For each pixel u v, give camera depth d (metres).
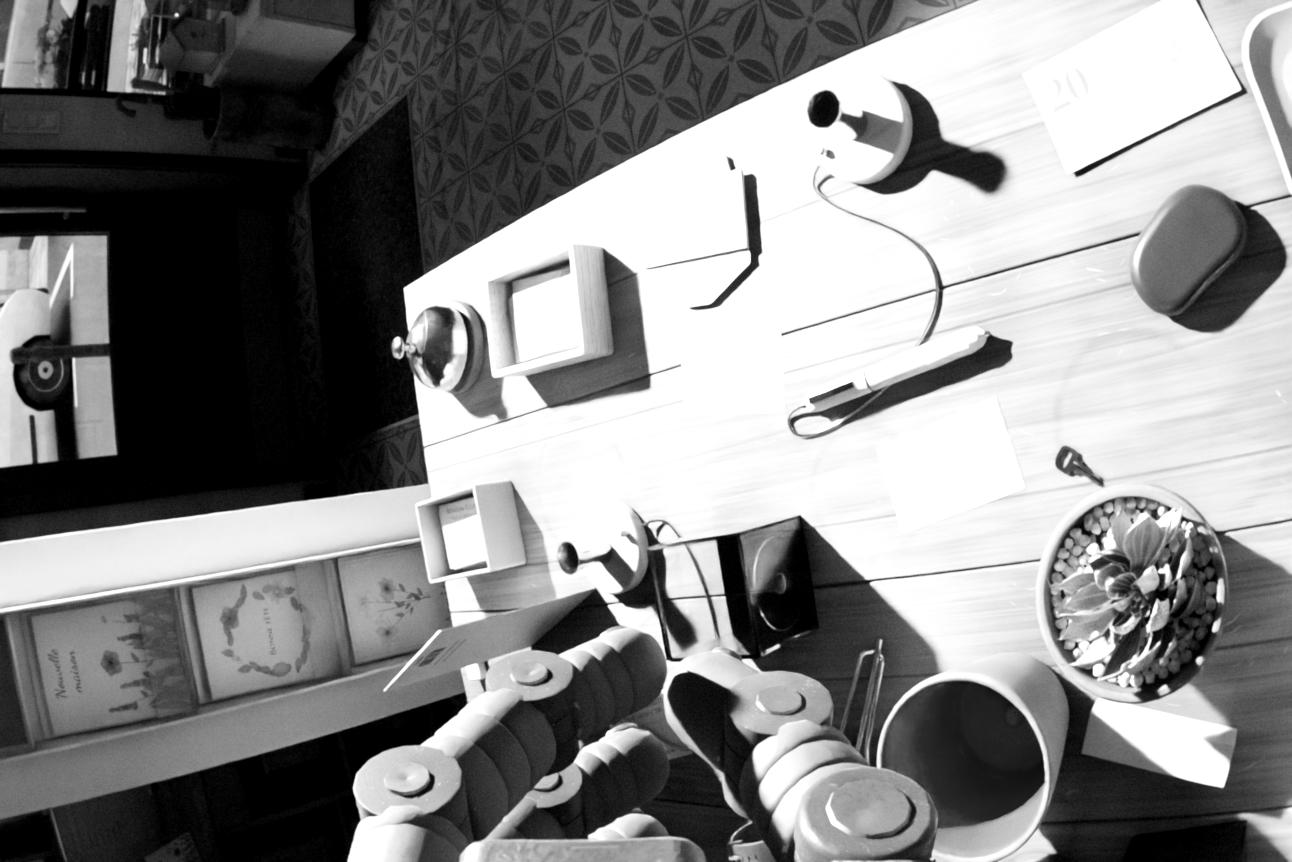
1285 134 0.350
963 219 0.498
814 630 0.593
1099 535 0.395
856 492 0.564
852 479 0.565
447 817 0.117
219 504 2.535
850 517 0.568
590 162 1.962
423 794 0.118
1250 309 0.386
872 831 0.120
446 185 2.337
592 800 0.158
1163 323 0.422
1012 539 0.494
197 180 2.642
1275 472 0.382
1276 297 0.374
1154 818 0.436
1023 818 0.424
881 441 0.549
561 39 1.998
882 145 0.511
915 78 0.507
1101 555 0.363
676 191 0.633
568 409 0.736
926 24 0.496
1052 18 0.441
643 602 0.699
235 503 2.581
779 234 0.586
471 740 0.131
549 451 0.756
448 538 0.828
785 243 0.584
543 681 0.147
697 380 0.643
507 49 2.134
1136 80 0.413
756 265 0.601
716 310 0.627
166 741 0.770
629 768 0.164
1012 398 0.488
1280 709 0.381
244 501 2.608
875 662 0.556
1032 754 0.482
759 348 0.605
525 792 0.136
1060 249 0.459
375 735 2.383
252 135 2.577
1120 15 0.412
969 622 0.516
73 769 0.679
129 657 0.734
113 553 0.762
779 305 0.592
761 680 0.163
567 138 2.006
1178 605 0.349
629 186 0.672
